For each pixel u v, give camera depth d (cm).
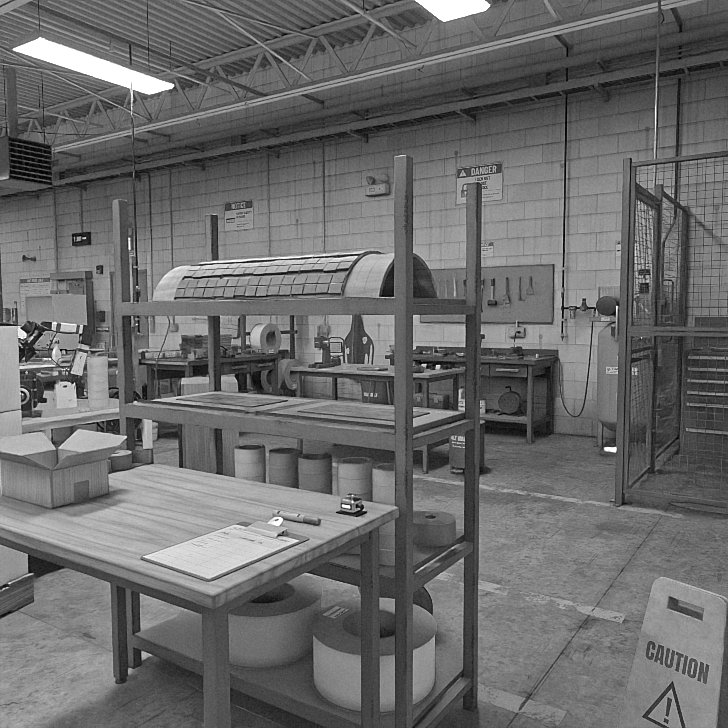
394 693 209.1
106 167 1181.6
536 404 778.5
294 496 197.9
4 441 205.9
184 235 1083.4
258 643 234.5
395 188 183.2
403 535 189.2
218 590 130.9
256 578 138.9
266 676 230.2
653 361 561.6
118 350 254.0
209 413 229.1
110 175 1141.6
